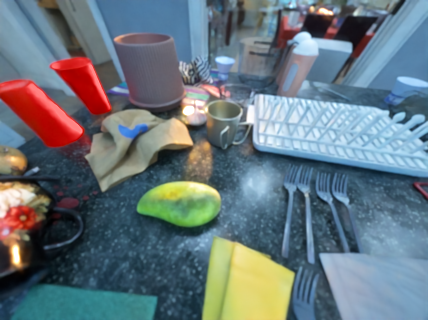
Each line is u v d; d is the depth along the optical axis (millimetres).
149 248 222
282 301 177
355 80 1358
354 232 232
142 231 238
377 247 228
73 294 184
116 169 309
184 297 187
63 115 349
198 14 1297
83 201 269
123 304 179
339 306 182
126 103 503
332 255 216
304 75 464
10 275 183
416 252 224
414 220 256
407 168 295
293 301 185
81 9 2818
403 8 1033
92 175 307
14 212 185
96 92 409
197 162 335
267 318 169
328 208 268
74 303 179
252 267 198
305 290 189
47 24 1868
